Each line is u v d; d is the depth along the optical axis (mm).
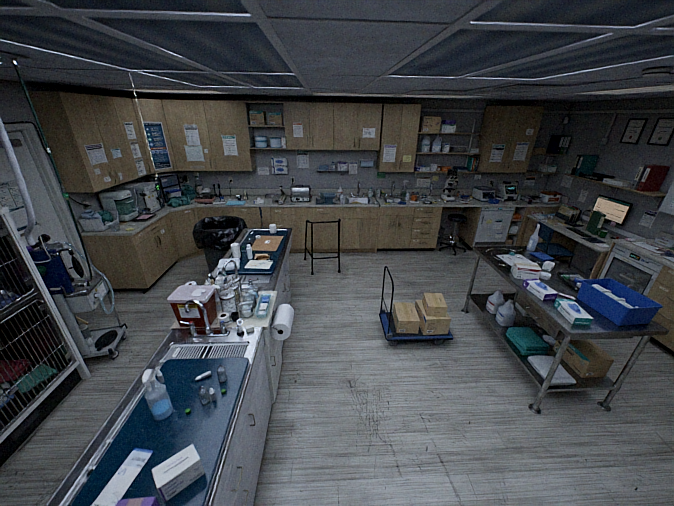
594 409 2490
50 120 3056
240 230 3778
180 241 4734
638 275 3354
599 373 2463
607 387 2388
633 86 2585
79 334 2657
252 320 2092
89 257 3714
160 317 3530
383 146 4755
